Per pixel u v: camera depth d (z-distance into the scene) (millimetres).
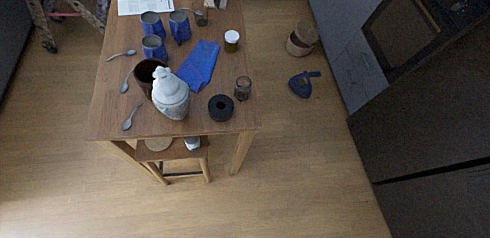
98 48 2355
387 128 1622
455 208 1237
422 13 1379
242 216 1709
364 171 1942
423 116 1362
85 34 2427
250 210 1732
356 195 1844
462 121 1172
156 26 1009
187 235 1628
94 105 907
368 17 1798
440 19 1283
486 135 1085
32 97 2047
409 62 1468
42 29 2082
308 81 2050
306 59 2491
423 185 1396
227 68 1043
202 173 1552
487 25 1065
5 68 1979
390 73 1612
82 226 1616
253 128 911
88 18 2031
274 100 2214
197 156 1131
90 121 875
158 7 1189
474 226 1163
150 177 1622
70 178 1755
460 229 1224
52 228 1601
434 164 1320
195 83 978
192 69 1015
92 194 1712
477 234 1155
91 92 2113
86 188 1729
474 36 1111
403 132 1499
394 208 1619
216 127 899
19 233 1580
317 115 2168
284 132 2059
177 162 1863
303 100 2237
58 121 1960
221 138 1988
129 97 935
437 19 1298
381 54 1683
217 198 1755
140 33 1103
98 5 2232
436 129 1295
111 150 1014
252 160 1915
